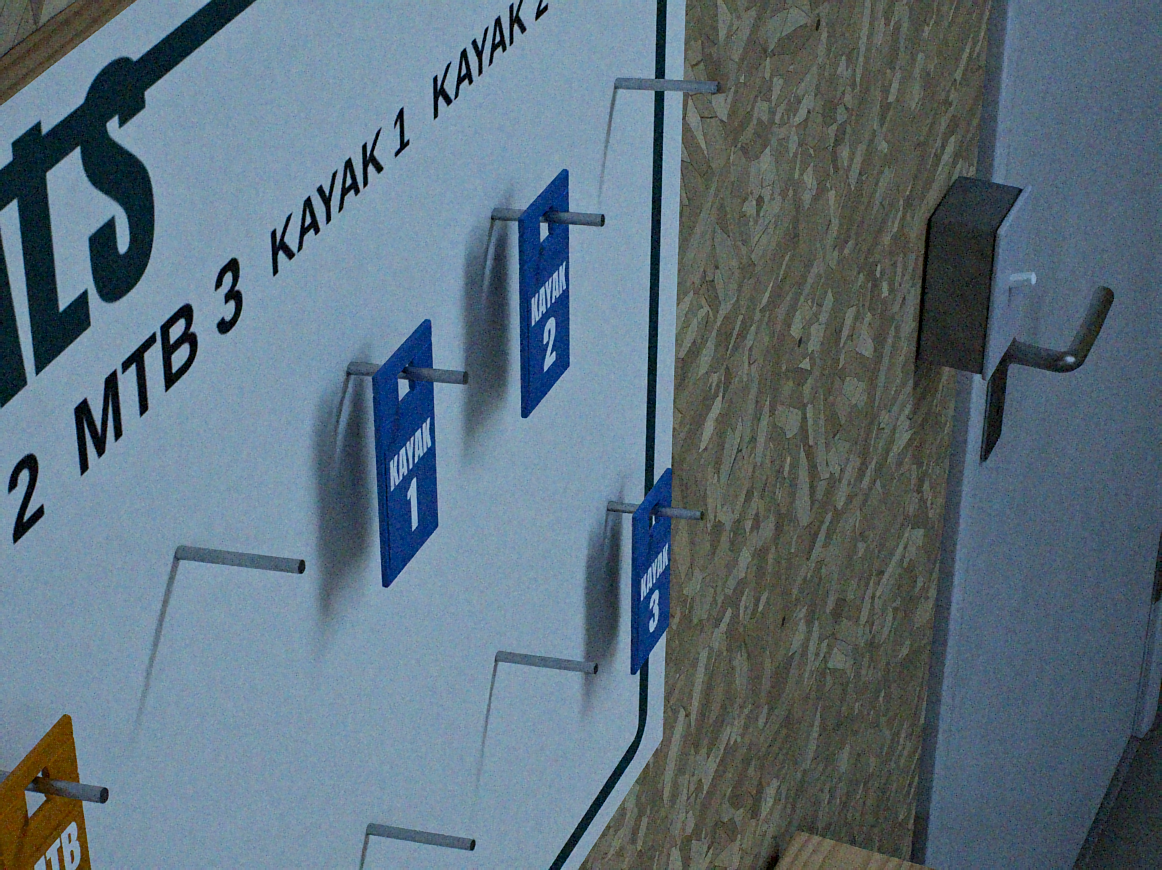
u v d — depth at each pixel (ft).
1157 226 9.157
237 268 3.203
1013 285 6.413
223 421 3.258
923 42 5.944
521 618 4.317
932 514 7.037
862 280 5.925
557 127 3.995
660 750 5.362
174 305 3.087
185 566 3.253
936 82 6.117
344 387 3.541
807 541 5.996
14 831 2.861
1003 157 6.655
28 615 2.948
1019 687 8.746
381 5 3.387
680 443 5.045
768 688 5.979
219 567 3.334
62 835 2.953
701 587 5.364
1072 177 7.720
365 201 3.473
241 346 3.257
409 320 3.677
